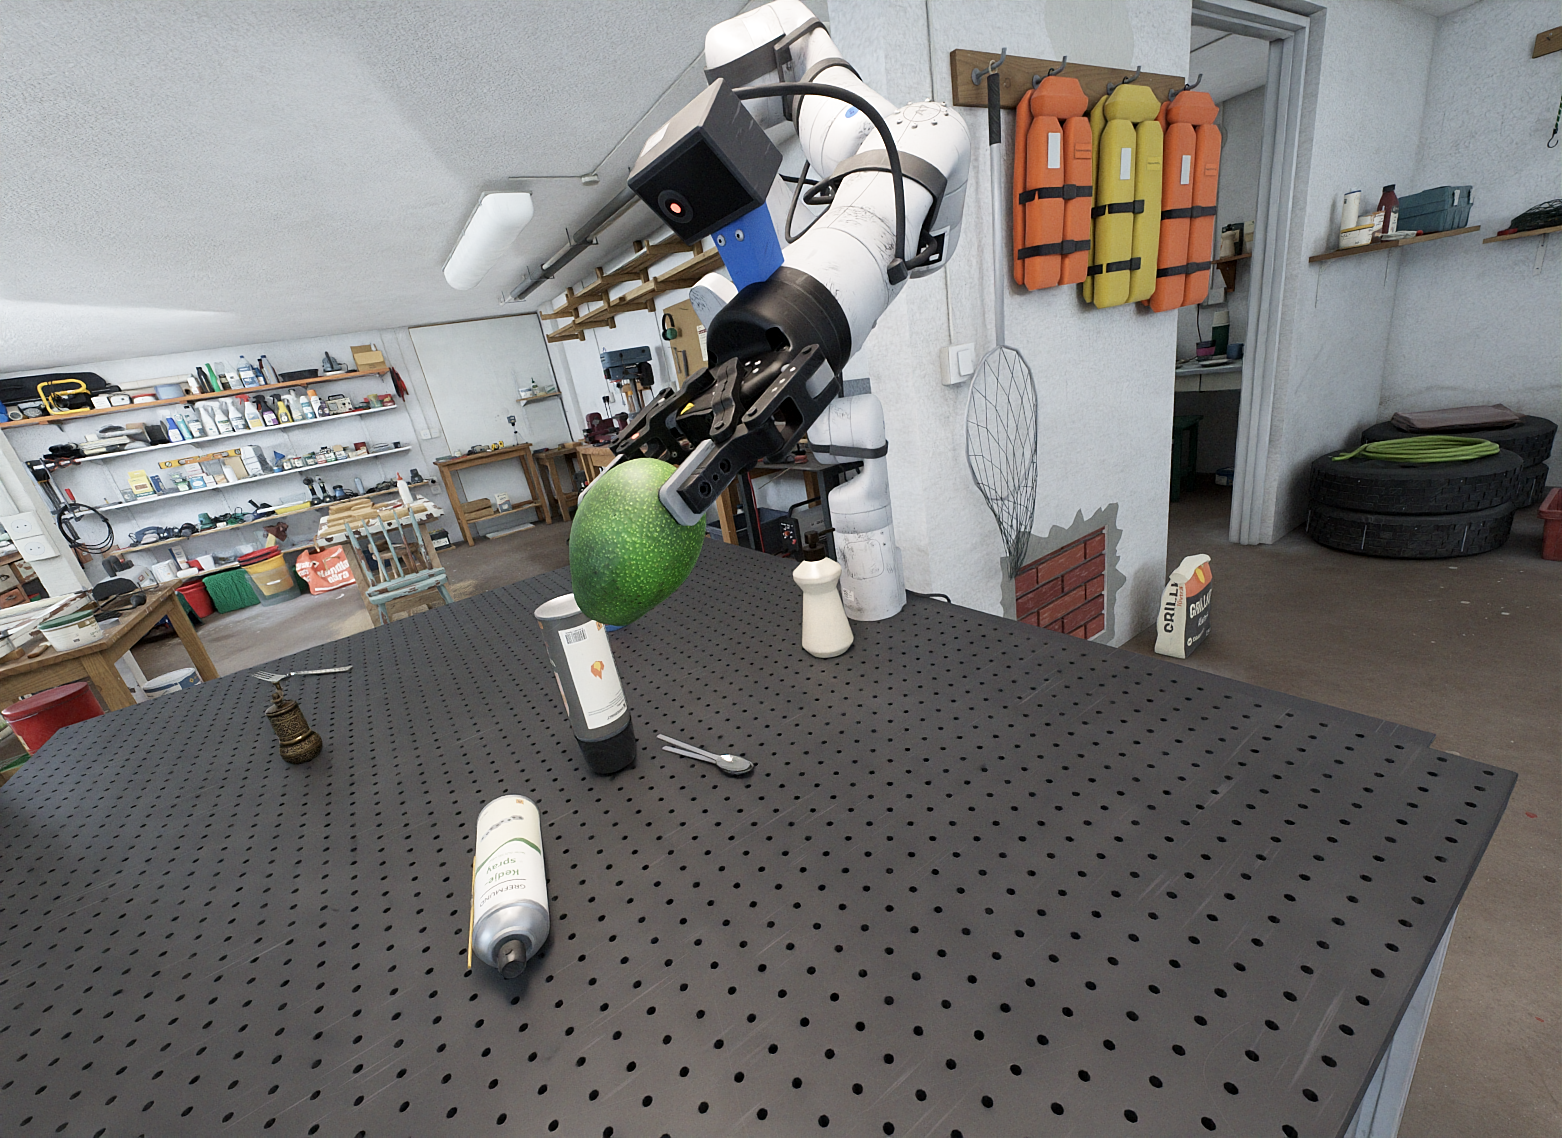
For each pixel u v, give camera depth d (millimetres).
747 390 315
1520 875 1239
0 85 1455
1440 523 2438
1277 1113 315
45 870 714
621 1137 357
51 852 748
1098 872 466
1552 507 2395
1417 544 2488
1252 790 514
